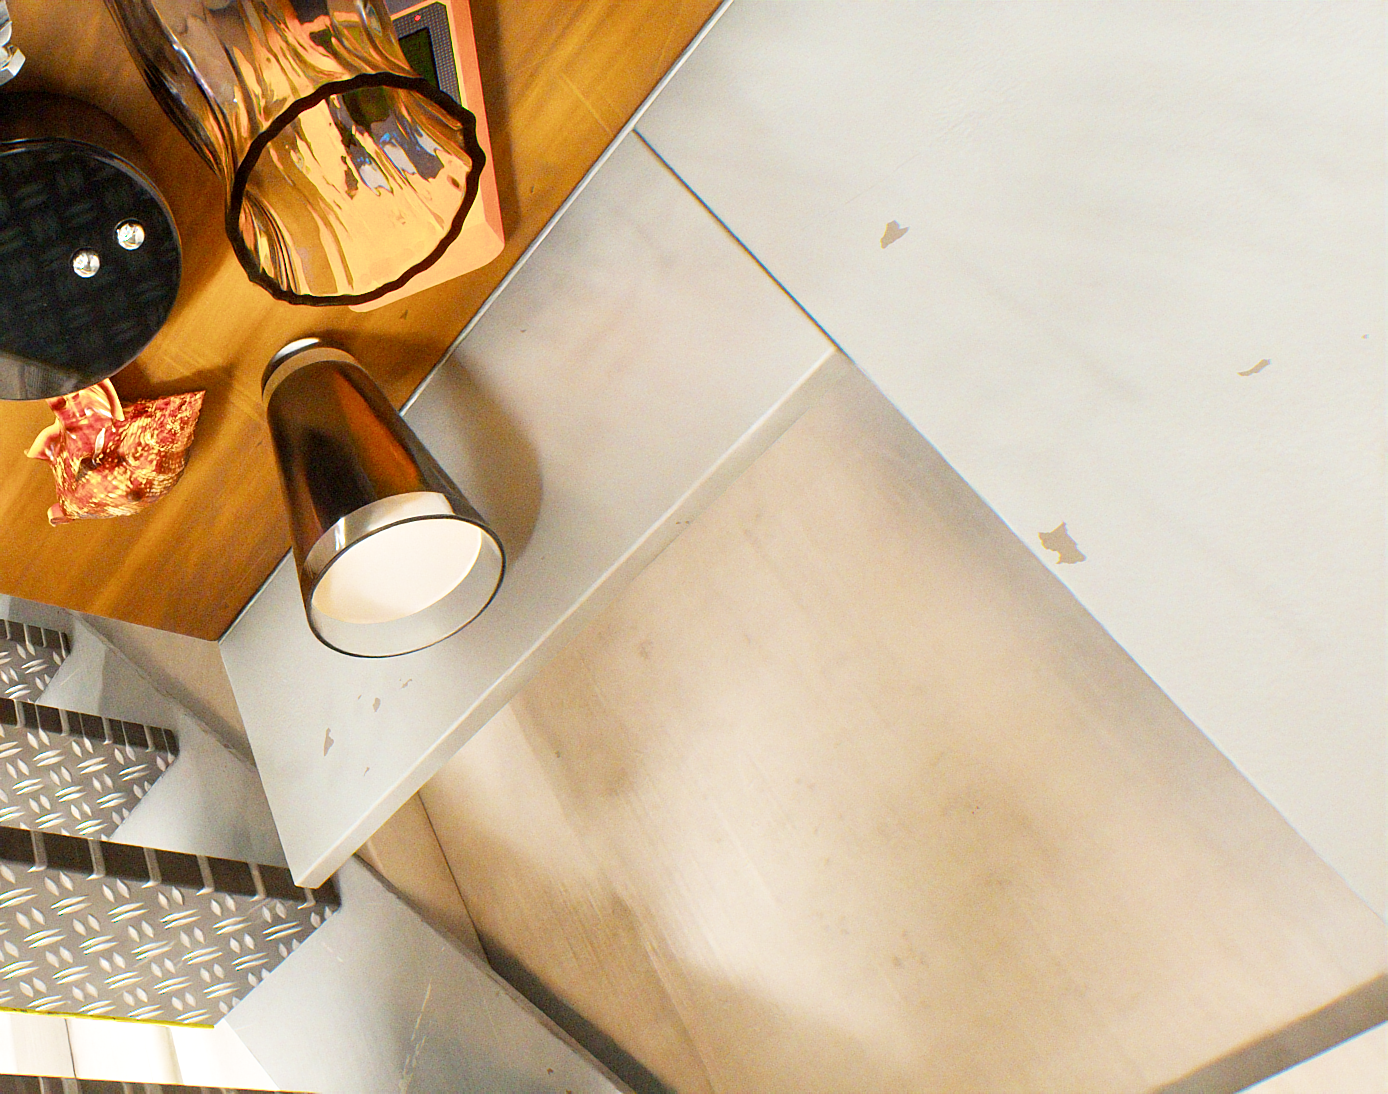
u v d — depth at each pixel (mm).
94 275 539
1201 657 359
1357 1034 519
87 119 521
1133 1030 582
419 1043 835
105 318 554
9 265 529
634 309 561
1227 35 387
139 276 543
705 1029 758
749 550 801
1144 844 593
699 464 515
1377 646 328
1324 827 329
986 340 428
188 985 968
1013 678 656
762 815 756
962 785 666
